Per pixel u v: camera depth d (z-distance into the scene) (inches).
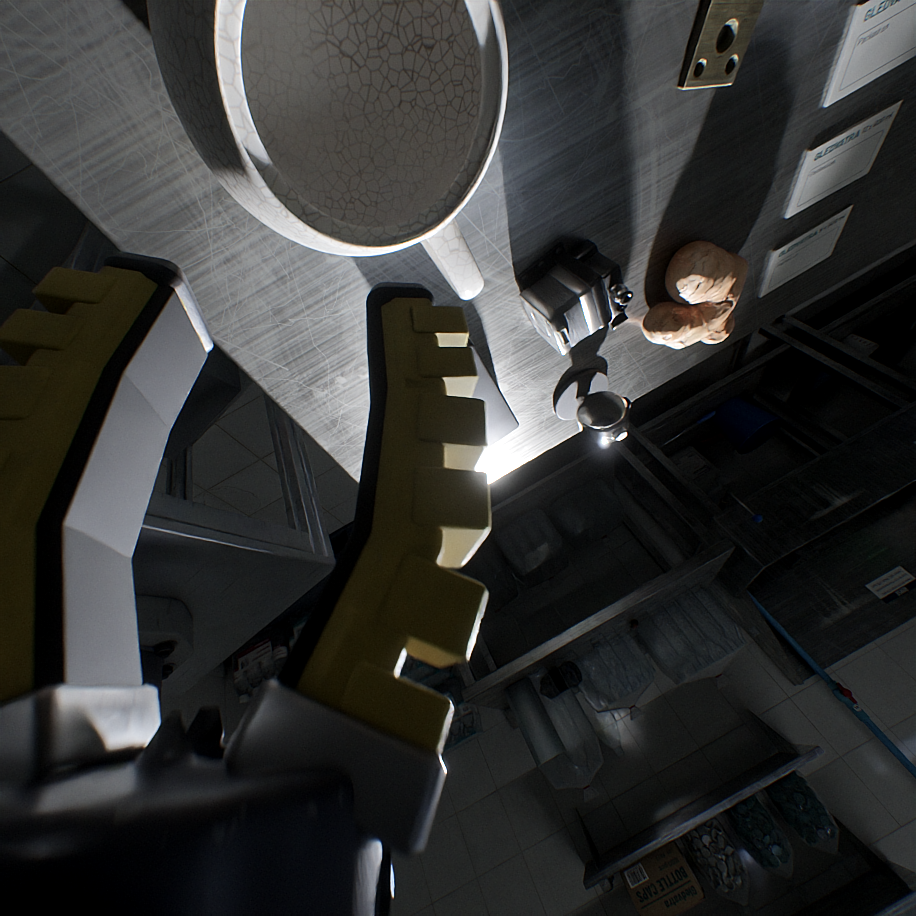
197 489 52.67
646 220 12.28
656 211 12.20
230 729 68.92
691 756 64.95
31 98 6.22
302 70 6.99
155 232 7.90
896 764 57.99
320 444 13.28
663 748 66.49
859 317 75.15
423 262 10.43
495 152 9.32
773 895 55.12
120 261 2.94
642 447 71.93
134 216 7.62
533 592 85.93
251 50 6.61
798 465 83.35
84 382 2.47
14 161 27.64
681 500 86.75
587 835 61.69
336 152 7.94
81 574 2.13
